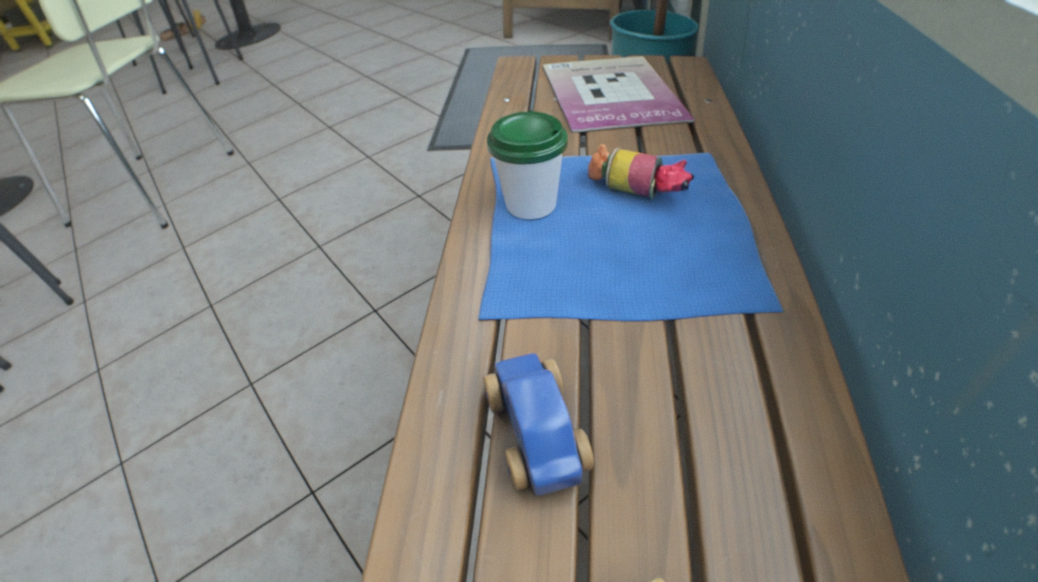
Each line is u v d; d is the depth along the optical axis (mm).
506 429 455
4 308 1289
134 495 895
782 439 437
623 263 586
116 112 1655
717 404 458
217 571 799
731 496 399
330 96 2013
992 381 340
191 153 1801
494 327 537
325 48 2428
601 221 636
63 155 1934
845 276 579
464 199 686
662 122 792
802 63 673
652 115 806
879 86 487
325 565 807
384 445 959
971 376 363
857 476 399
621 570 368
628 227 627
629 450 434
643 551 376
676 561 369
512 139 572
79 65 1321
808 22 642
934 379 409
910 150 442
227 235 1429
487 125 819
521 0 2206
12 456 959
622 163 640
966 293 371
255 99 2077
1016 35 313
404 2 2870
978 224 356
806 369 475
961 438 370
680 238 610
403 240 1354
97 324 1219
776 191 800
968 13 354
